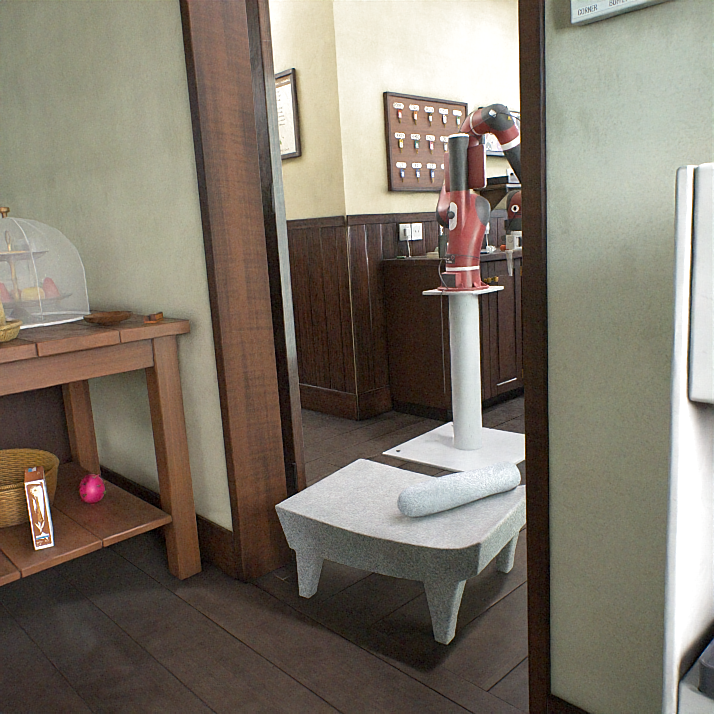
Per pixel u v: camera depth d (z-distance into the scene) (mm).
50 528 1691
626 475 980
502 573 1817
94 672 1501
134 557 2043
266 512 1871
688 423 525
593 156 935
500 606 1661
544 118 974
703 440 552
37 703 1409
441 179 3617
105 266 2177
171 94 1708
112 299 2181
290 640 1575
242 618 1679
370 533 1603
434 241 3646
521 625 1577
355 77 3146
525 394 1072
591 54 913
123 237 2046
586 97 928
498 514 1594
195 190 1703
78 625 1692
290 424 1928
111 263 2140
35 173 2488
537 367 1047
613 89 899
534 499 1094
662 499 947
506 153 2778
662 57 848
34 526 1674
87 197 2188
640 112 879
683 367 515
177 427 1831
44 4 2176
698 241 491
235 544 1843
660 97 858
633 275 922
